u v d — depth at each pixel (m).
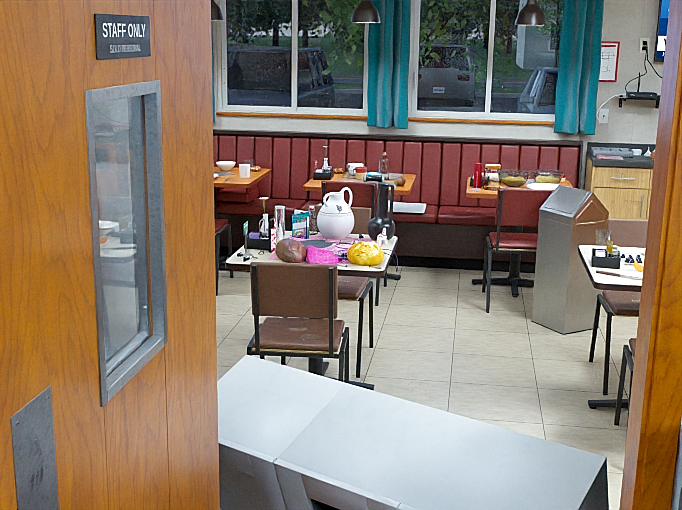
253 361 2.767
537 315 5.835
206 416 1.823
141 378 1.444
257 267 3.900
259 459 2.391
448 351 5.313
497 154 7.262
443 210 7.161
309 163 7.558
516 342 5.488
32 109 1.043
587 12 6.940
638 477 1.732
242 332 5.587
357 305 6.179
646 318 1.707
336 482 2.257
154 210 1.484
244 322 5.779
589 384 4.845
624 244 4.955
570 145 7.208
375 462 2.294
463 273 7.050
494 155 7.265
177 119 1.552
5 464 1.023
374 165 7.415
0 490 1.014
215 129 7.595
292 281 3.913
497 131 7.316
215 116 7.633
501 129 7.308
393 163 7.391
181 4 1.542
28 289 1.056
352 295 4.825
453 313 6.037
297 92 7.572
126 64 1.316
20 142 1.019
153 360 1.495
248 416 2.545
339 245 4.629
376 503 2.186
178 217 1.584
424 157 7.349
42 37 1.058
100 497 1.301
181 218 1.601
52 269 1.114
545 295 5.747
